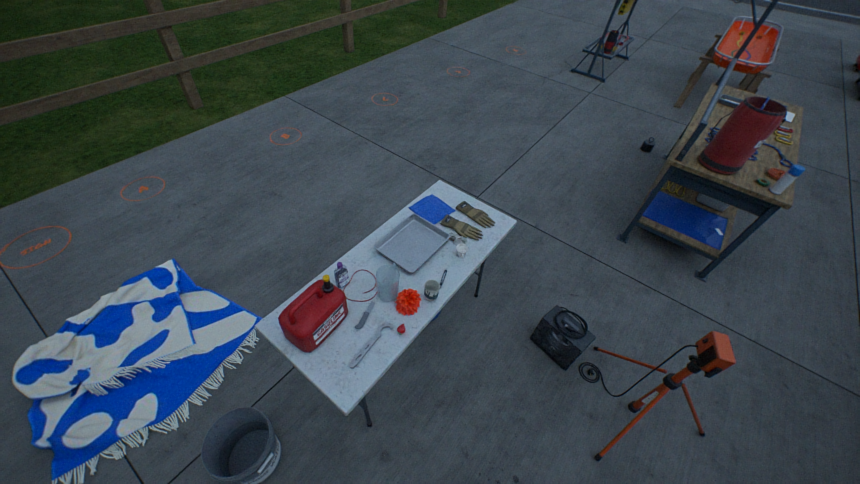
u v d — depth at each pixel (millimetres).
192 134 4030
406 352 2441
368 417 2012
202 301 2612
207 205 3287
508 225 2267
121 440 2010
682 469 2065
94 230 3015
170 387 2206
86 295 2603
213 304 2604
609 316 2723
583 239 3258
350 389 1538
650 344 2585
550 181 3812
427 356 2430
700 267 3107
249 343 2399
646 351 2546
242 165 3708
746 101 2323
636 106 5083
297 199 3408
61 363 2200
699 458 2108
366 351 1645
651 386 2378
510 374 2378
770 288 2994
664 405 2300
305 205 3359
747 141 2360
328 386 1541
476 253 2095
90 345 2318
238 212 3249
